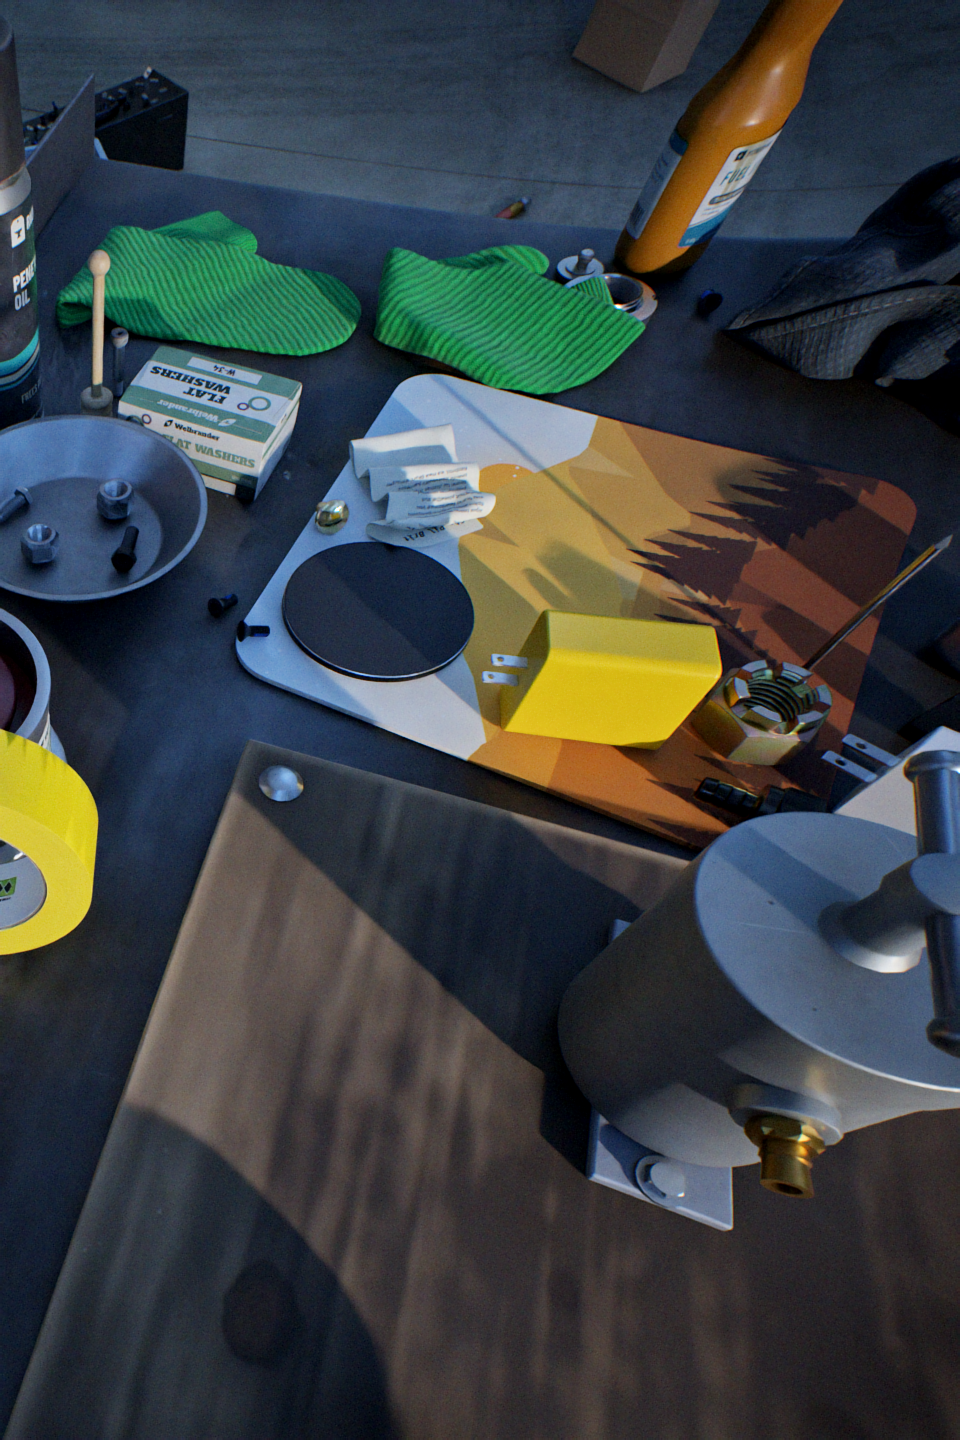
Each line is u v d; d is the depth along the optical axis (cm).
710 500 58.0
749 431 61.6
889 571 54.5
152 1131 38.1
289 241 74.9
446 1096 38.6
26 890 42.1
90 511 58.2
